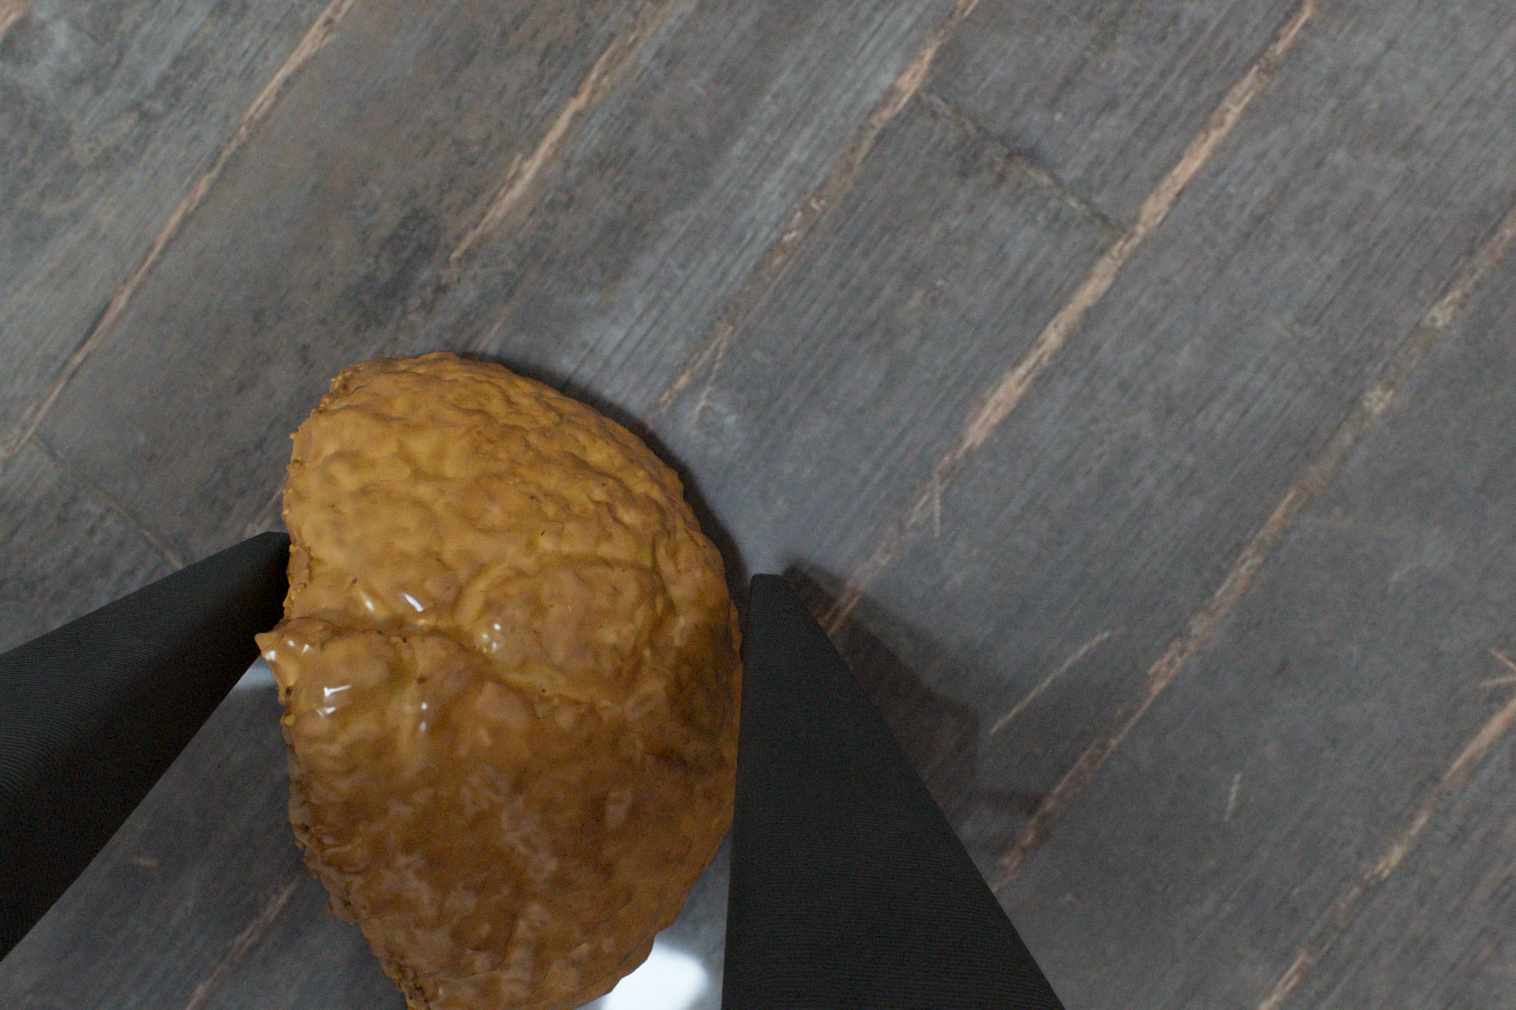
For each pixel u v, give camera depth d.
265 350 0.147
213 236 0.149
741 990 0.066
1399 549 0.133
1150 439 0.137
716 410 0.142
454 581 0.109
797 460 0.140
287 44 0.149
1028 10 0.140
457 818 0.106
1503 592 0.132
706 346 0.142
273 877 0.145
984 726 0.137
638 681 0.115
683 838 0.122
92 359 0.150
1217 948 0.134
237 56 0.149
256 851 0.145
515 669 0.109
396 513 0.110
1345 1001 0.132
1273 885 0.133
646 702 0.115
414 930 0.107
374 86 0.147
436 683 0.103
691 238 0.143
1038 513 0.137
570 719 0.110
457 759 0.104
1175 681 0.135
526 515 0.113
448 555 0.110
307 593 0.108
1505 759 0.131
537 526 0.114
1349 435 0.134
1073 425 0.137
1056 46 0.139
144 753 0.093
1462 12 0.135
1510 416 0.133
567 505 0.117
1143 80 0.138
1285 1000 0.133
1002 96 0.140
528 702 0.107
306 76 0.148
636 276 0.143
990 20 0.140
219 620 0.106
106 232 0.150
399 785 0.103
